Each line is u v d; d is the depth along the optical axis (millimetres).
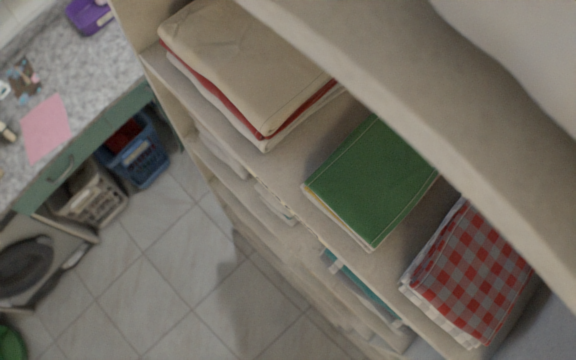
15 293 1447
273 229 823
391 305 455
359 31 170
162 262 1892
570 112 120
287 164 510
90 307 1787
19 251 1304
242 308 1832
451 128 155
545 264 145
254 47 472
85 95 1195
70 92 1199
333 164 475
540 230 140
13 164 1103
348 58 165
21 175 1091
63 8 1319
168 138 2122
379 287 459
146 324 1779
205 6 501
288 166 509
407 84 161
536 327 386
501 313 387
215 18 491
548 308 393
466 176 155
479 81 164
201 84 505
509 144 153
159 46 571
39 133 1143
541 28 107
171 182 2037
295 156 514
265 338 1785
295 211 490
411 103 158
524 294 455
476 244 415
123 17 483
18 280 1508
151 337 1758
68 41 1279
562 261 136
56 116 1166
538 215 143
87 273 1849
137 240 1924
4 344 1652
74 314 1767
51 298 1785
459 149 151
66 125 1154
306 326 1810
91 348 1711
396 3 178
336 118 534
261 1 180
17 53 1266
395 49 167
